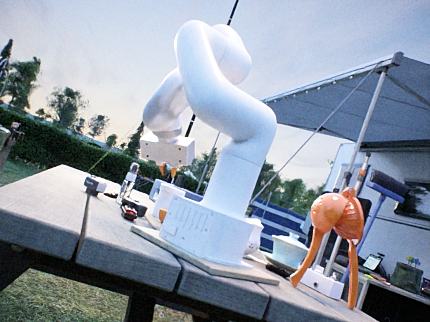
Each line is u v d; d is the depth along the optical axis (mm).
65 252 564
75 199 899
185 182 10889
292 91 4331
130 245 610
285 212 11217
